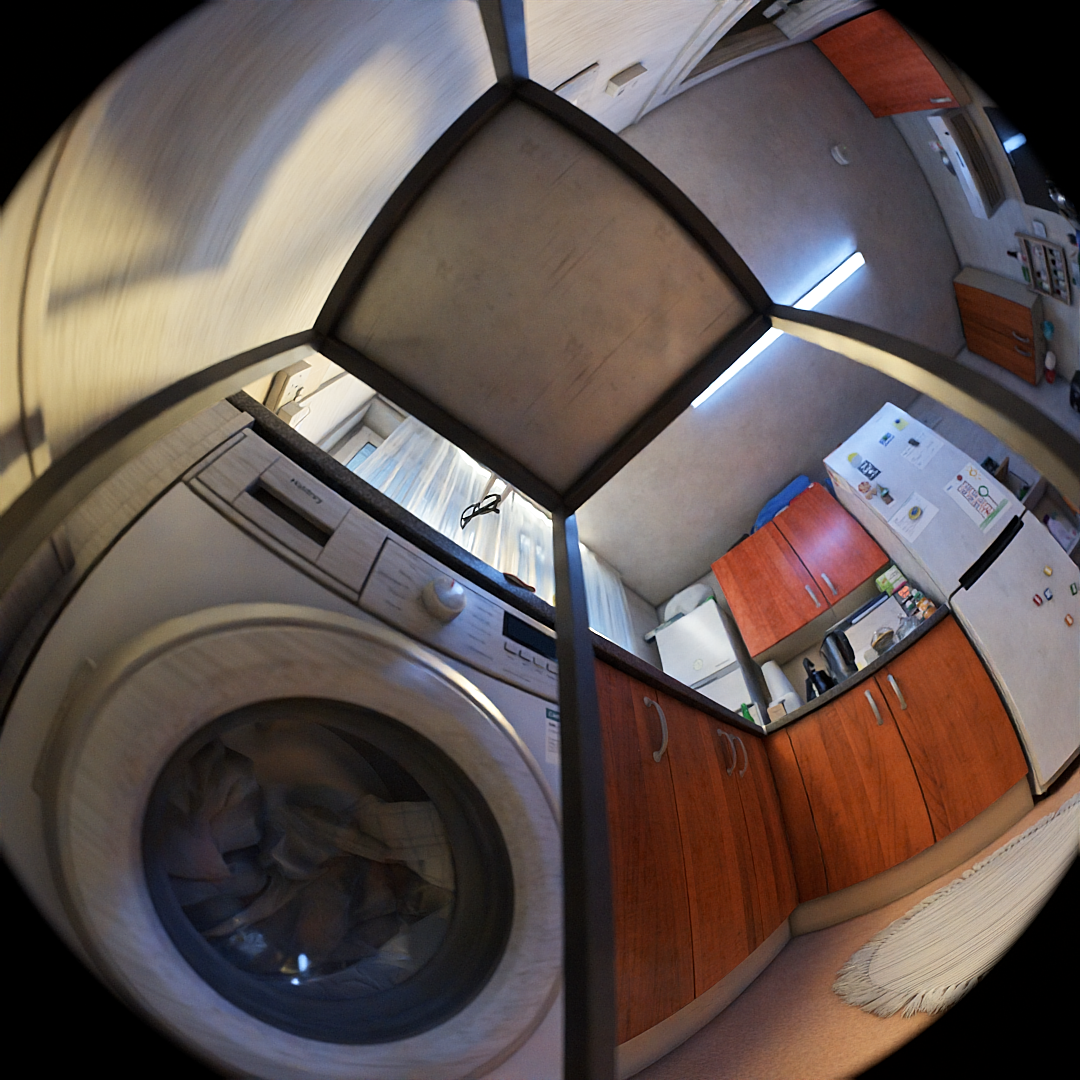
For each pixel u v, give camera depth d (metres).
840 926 0.374
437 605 0.405
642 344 0.372
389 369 0.389
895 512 1.035
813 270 1.218
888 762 0.660
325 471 0.440
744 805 0.720
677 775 0.615
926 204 0.641
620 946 0.267
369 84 0.142
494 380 0.403
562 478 0.483
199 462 0.293
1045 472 0.050
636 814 0.472
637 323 0.357
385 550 0.419
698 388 0.379
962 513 0.744
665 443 1.916
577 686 0.272
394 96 0.184
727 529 2.276
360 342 0.365
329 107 0.141
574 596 0.353
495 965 0.157
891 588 1.137
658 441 1.910
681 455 1.957
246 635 0.207
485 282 0.332
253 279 0.293
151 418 0.135
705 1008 0.221
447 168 0.245
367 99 0.164
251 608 0.229
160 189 0.074
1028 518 0.444
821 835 0.687
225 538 0.268
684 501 2.147
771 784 0.935
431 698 0.296
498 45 0.100
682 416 1.814
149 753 0.105
